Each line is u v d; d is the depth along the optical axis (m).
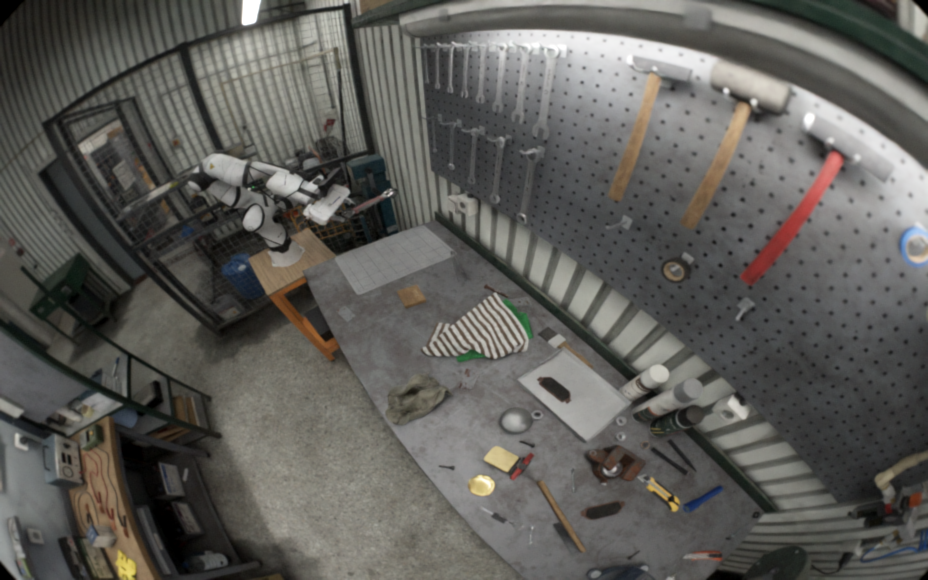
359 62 1.199
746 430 0.552
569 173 0.666
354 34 1.027
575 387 0.887
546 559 0.524
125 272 2.353
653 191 0.513
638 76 0.375
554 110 0.577
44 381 0.437
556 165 0.683
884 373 0.193
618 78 0.407
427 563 1.041
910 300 0.140
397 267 1.259
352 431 1.581
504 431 0.802
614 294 0.803
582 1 0.197
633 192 0.554
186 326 2.070
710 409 0.671
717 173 0.347
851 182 0.185
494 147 0.824
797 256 0.321
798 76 0.104
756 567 0.313
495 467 0.728
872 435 0.199
